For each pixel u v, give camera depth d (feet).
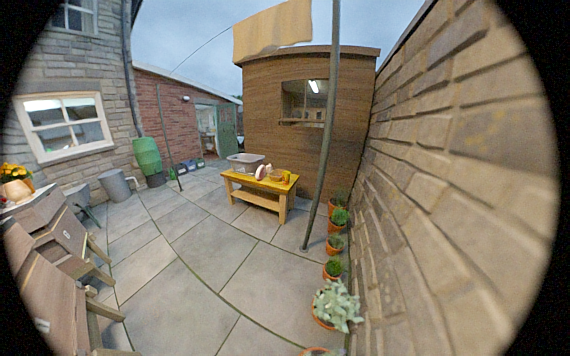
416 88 1.140
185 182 7.284
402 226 1.342
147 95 5.248
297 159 5.294
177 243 3.086
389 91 2.067
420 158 1.137
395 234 1.423
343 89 3.374
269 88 4.439
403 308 0.752
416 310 0.581
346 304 1.249
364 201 3.100
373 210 2.490
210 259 2.822
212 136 14.573
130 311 1.158
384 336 0.719
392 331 0.680
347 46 2.516
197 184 7.074
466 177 0.508
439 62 0.639
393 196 1.768
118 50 2.689
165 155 7.711
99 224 2.675
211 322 1.514
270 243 3.521
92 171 3.427
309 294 2.164
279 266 2.830
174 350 0.928
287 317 1.746
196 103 8.905
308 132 4.596
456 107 0.583
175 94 6.977
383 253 1.556
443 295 0.446
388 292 1.067
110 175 3.798
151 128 6.229
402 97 1.565
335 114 3.869
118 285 1.461
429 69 0.827
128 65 3.521
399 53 1.402
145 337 0.913
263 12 1.260
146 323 1.116
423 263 0.755
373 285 1.456
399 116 1.703
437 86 0.759
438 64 0.670
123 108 4.243
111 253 2.053
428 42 0.696
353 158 4.214
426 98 0.961
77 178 2.738
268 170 4.484
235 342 1.282
